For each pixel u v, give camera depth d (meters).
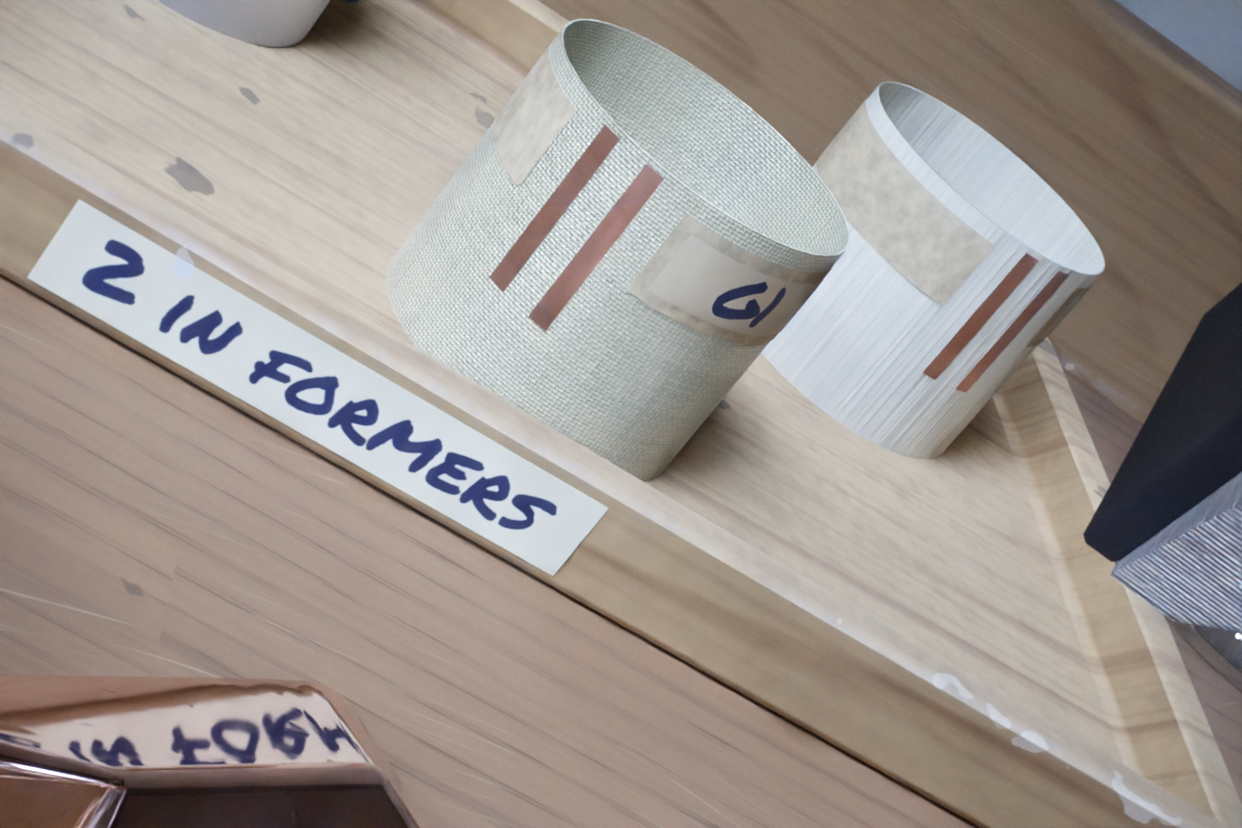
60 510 0.286
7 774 0.206
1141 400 0.583
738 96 0.543
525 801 0.299
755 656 0.349
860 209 0.434
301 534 0.314
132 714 0.229
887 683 0.353
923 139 0.471
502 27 0.474
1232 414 0.101
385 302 0.365
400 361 0.325
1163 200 0.558
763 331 0.359
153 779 0.210
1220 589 0.106
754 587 0.344
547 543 0.338
